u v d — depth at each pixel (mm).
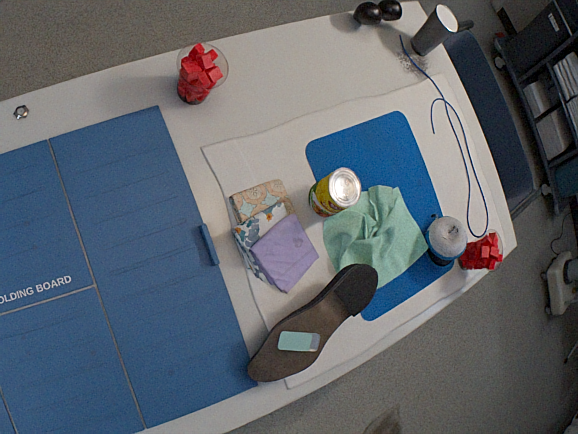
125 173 920
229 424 803
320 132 951
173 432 800
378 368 1652
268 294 866
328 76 988
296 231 866
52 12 2044
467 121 971
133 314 853
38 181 915
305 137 948
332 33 1019
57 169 927
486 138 1411
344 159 934
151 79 977
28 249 881
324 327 762
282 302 862
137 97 966
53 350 834
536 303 1681
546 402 1492
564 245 1763
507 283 1723
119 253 881
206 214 907
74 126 949
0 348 834
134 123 945
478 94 1394
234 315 852
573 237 1773
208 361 830
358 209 905
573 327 1609
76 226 900
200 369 827
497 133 1335
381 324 846
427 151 946
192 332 843
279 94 973
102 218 897
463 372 1618
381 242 863
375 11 938
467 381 1603
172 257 880
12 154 928
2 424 796
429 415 1574
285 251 868
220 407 812
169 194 910
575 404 1427
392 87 987
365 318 848
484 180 928
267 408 809
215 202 913
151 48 2000
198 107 962
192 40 2014
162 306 857
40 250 882
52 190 910
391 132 953
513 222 1808
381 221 881
